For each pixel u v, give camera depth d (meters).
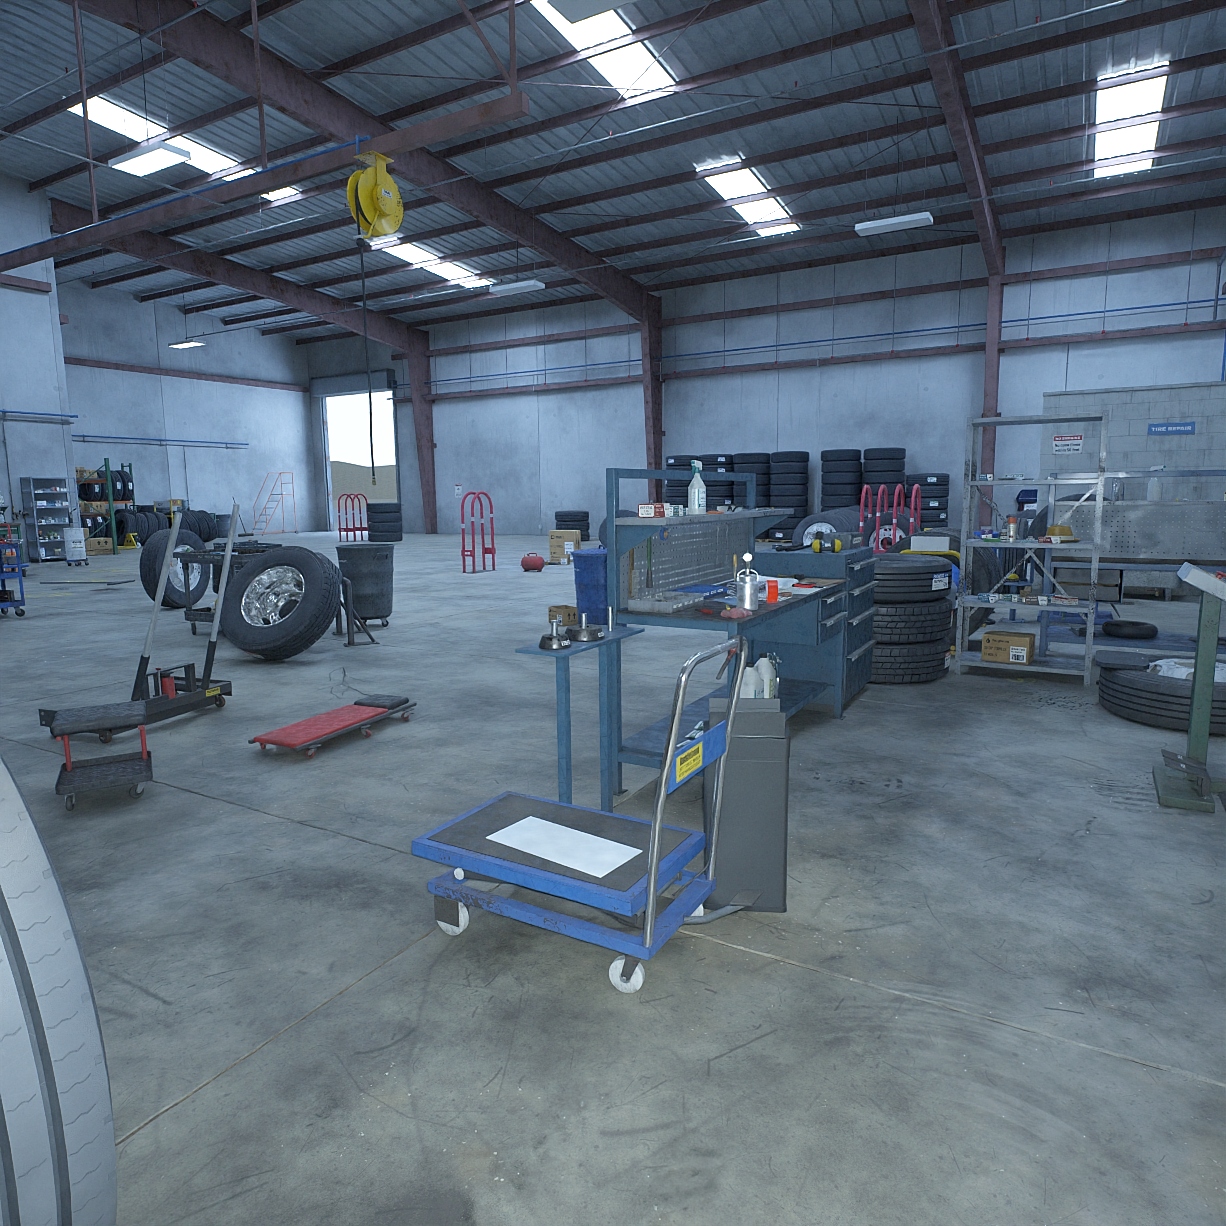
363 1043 2.083
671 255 21.171
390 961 2.448
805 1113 1.831
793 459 21.489
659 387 24.231
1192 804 3.508
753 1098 1.878
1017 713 5.052
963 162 14.033
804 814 3.520
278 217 19.340
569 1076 1.956
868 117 14.260
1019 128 14.457
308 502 32.064
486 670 6.474
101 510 20.264
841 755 4.295
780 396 22.503
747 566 3.646
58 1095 0.762
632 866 2.386
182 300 26.369
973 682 5.872
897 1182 1.646
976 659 6.133
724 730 2.467
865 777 3.962
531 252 21.237
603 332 24.792
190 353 27.523
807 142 15.147
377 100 14.142
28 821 0.812
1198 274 17.585
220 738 4.736
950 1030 2.105
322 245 21.107
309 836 3.356
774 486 21.825
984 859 3.072
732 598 3.997
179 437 27.368
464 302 25.017
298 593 7.288
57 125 15.303
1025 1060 1.992
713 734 2.392
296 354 31.171
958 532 7.154
